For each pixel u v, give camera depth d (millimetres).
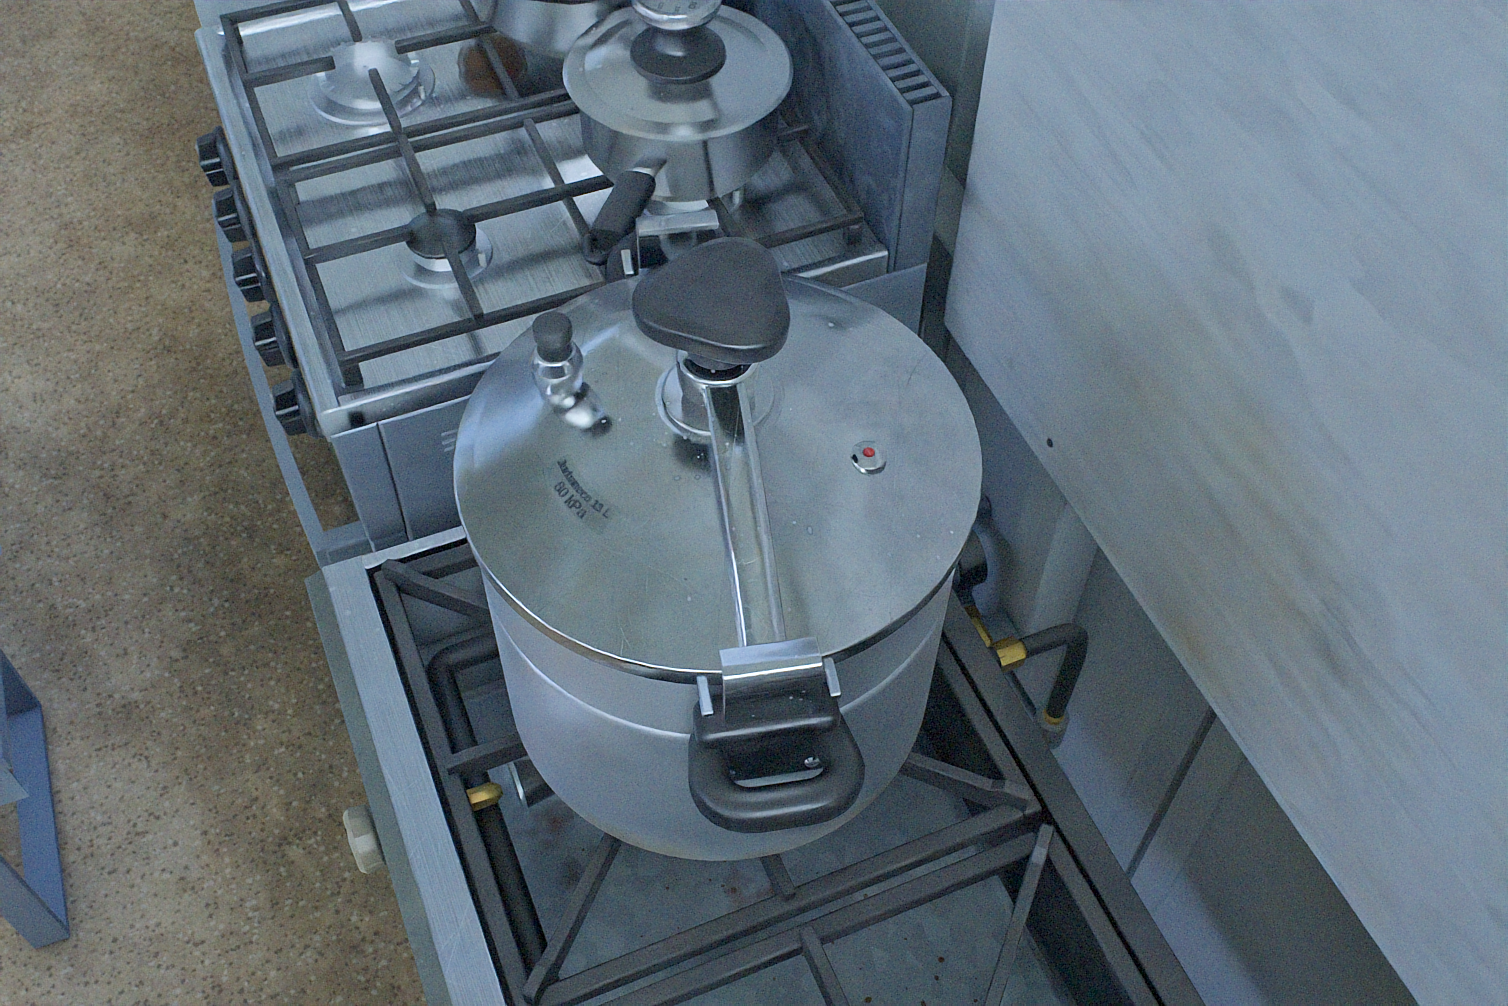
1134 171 922
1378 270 746
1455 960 860
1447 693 795
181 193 2580
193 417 2266
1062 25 949
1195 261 891
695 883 1102
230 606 2056
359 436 1092
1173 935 1348
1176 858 1296
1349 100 729
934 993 1054
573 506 761
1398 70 693
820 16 1159
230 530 2136
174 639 2022
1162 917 1359
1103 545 1111
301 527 2141
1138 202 929
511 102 1241
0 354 2341
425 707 1005
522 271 1159
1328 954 1108
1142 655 1241
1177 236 900
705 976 895
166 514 2152
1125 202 942
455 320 1125
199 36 1331
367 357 1067
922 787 1153
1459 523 746
